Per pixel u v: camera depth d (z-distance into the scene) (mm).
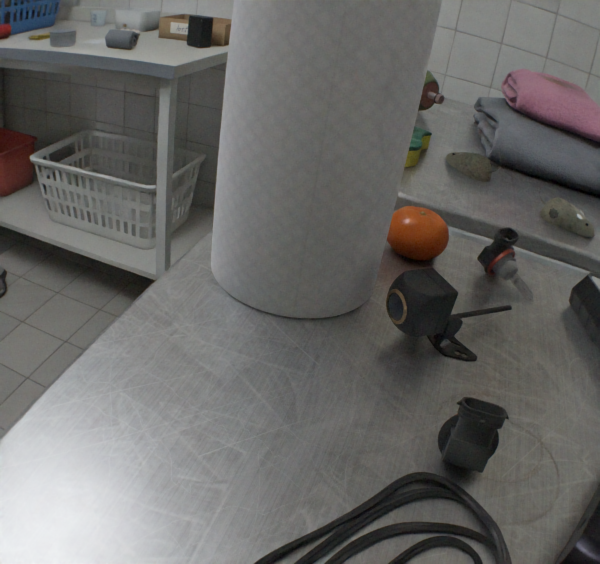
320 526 225
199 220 2002
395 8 248
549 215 559
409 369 324
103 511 211
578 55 1436
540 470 266
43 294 1835
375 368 321
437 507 241
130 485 226
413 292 314
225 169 324
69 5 1875
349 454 263
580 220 545
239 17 274
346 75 263
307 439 267
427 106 855
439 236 421
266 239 322
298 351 323
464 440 248
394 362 328
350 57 258
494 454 274
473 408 254
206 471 241
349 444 268
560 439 288
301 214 308
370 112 278
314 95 269
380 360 327
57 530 198
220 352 312
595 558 188
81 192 1704
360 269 346
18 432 236
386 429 280
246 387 291
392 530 224
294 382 300
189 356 305
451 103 998
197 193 2144
